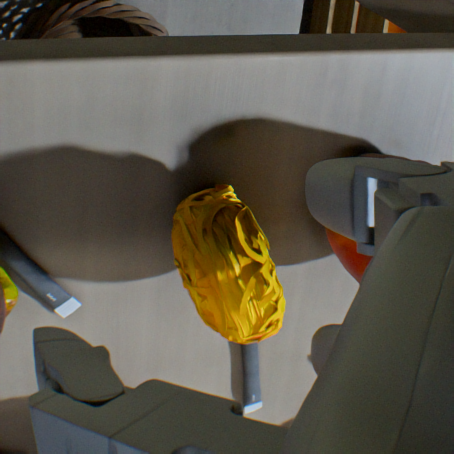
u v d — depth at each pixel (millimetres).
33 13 789
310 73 353
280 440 111
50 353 146
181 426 116
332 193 212
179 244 313
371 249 202
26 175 305
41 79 292
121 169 326
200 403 124
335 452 85
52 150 307
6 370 341
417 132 402
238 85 337
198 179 348
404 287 111
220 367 409
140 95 316
